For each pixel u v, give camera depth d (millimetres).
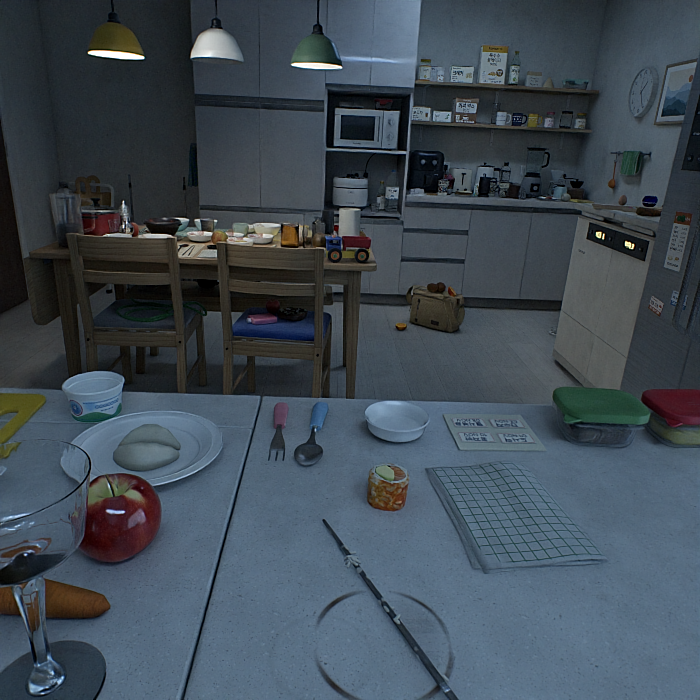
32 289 2294
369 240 2311
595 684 400
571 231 4275
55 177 4497
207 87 3857
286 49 3790
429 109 4292
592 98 4431
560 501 607
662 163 3471
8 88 3802
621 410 709
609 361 2758
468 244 4288
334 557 509
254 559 502
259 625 434
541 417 795
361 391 2910
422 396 2888
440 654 417
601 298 2859
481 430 744
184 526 540
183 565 491
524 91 4384
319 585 476
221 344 3465
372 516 567
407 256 4307
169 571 483
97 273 2222
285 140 3991
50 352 3213
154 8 4185
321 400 814
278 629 432
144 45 4268
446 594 473
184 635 423
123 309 2538
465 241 4279
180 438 680
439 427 753
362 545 526
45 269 2383
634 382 2351
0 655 399
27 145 4065
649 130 3624
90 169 4568
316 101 3917
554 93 4423
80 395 697
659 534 562
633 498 618
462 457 683
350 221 2549
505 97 4467
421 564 506
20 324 3639
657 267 2215
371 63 3834
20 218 3980
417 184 4332
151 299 2843
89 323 2326
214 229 2969
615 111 4065
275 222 4189
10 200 3874
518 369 3304
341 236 2586
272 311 2557
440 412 795
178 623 433
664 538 556
